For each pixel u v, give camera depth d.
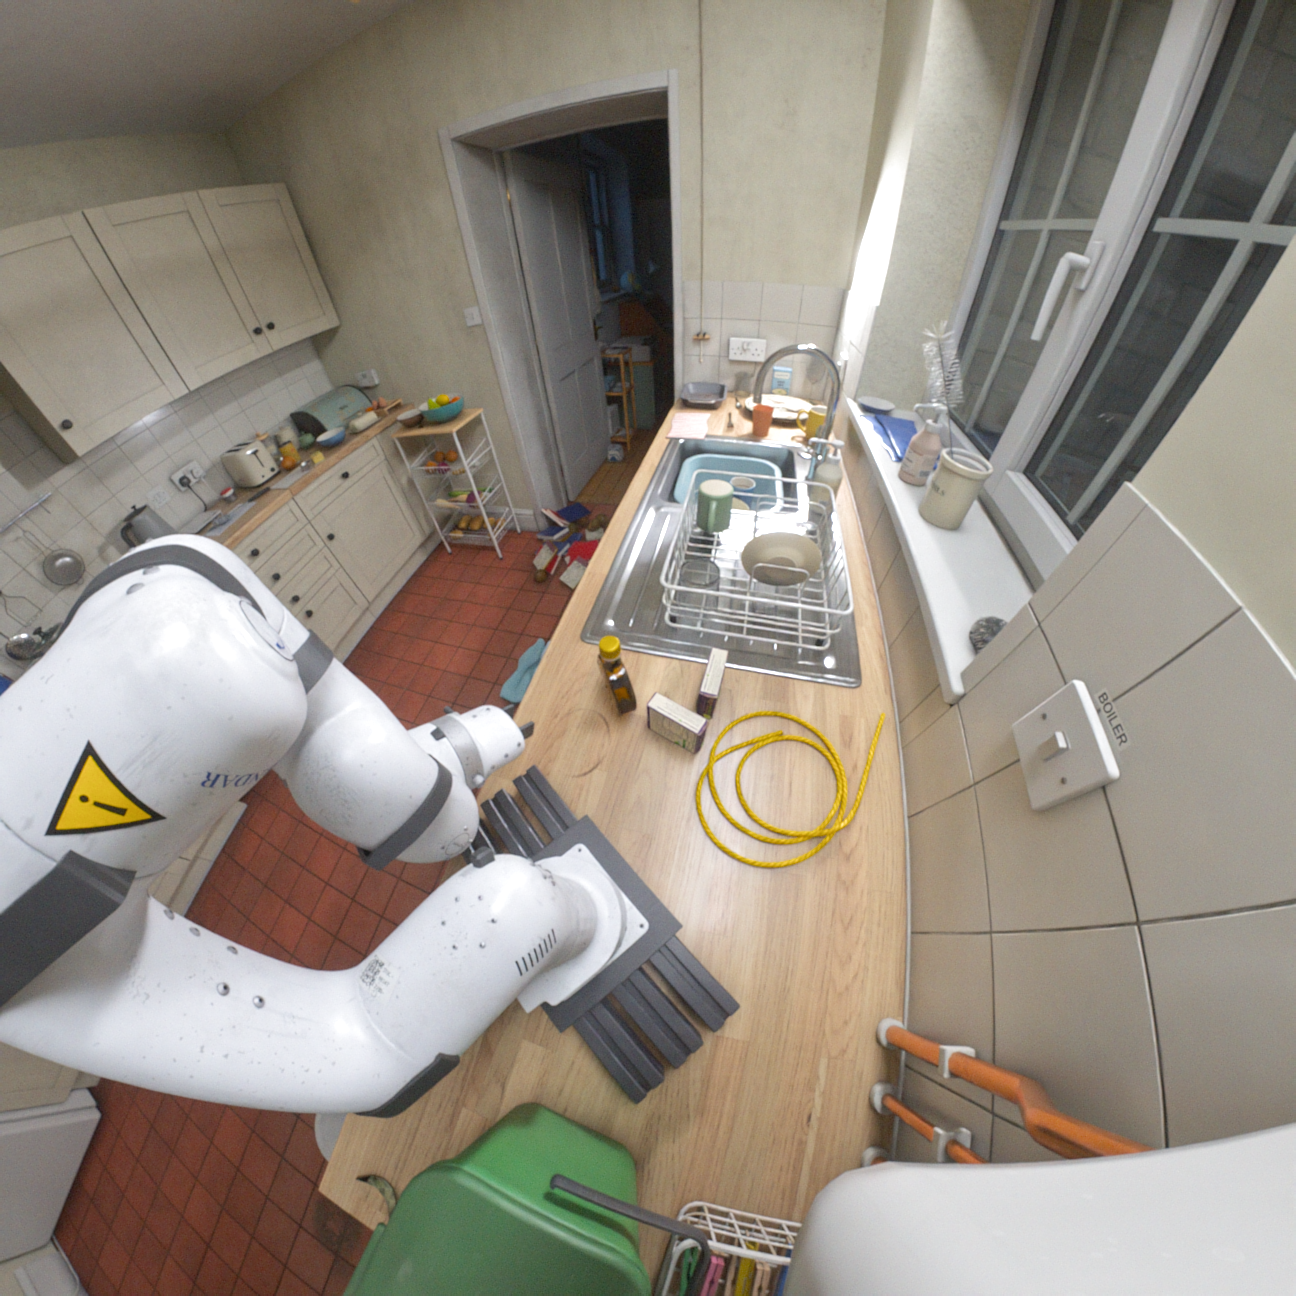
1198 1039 0.075
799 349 0.759
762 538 0.637
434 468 1.959
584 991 0.341
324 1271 0.400
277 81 0.684
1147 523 0.176
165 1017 0.074
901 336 0.817
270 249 1.108
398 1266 0.107
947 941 0.303
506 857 0.214
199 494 1.366
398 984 0.150
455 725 0.338
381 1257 0.109
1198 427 0.135
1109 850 0.171
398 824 0.213
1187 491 0.148
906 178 0.545
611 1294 0.104
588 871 0.361
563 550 2.236
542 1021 0.352
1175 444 0.153
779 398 1.383
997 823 0.291
